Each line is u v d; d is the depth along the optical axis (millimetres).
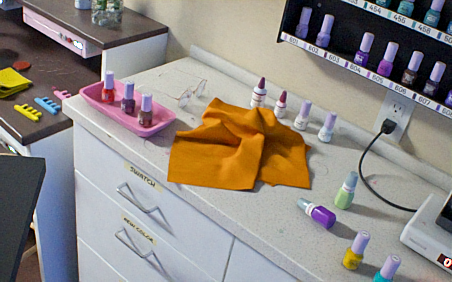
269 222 813
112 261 1213
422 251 786
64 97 1279
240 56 1229
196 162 914
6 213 793
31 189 854
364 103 1054
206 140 983
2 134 1823
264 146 989
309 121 1131
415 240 789
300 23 1027
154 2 1354
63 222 1393
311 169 967
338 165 996
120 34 1248
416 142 1006
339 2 994
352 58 1007
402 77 934
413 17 899
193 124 1030
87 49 1258
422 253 788
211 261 935
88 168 1111
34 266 1709
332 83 1087
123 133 957
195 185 859
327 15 988
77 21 1279
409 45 932
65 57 1499
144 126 986
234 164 911
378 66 993
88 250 1283
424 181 1004
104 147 1031
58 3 1376
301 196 888
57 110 1236
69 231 1438
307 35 1040
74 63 1474
